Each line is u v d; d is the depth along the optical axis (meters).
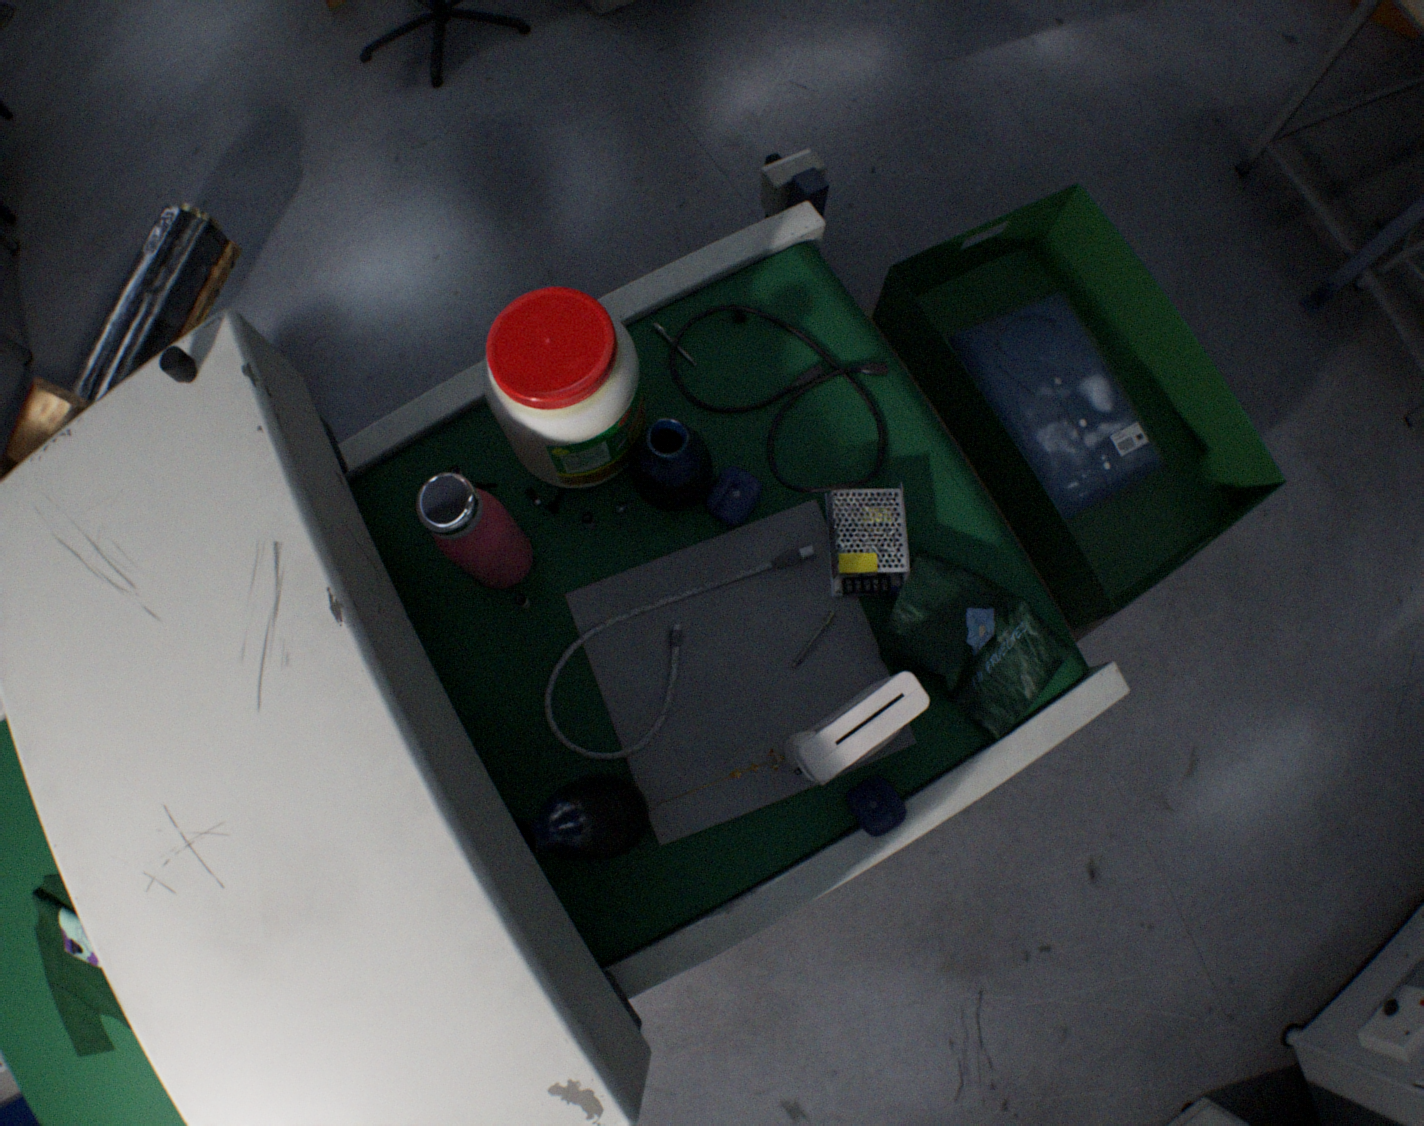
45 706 0.615
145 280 1.395
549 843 0.772
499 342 0.752
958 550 0.934
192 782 0.602
